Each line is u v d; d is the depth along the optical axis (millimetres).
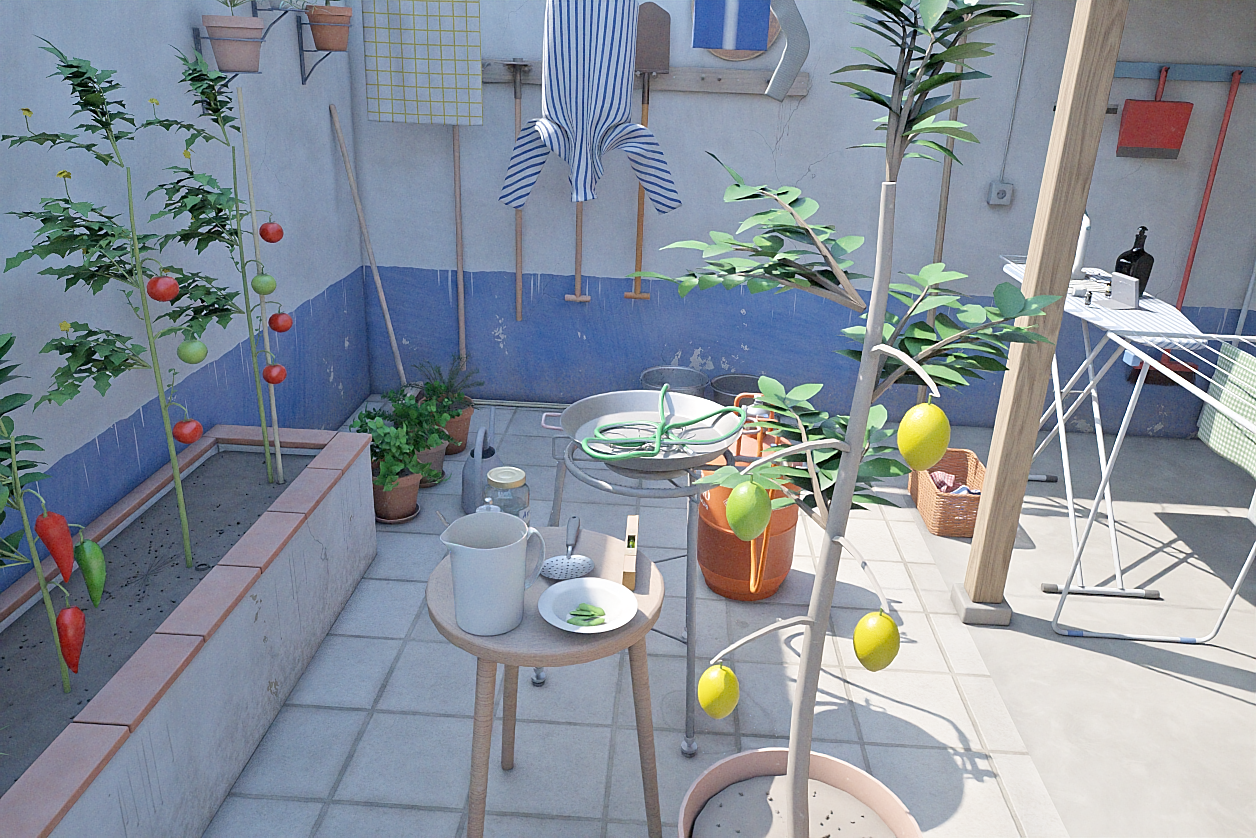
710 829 1569
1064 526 3373
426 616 2681
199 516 2393
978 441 4109
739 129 3855
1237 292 3993
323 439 2788
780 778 1690
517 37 3770
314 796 2026
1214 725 2368
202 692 1876
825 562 1332
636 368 4255
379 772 2100
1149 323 2712
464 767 2125
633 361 4243
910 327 1310
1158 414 4208
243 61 2604
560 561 1780
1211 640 2726
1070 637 2711
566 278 4120
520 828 1966
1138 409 4204
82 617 1633
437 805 2016
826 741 2255
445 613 1606
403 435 2996
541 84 3810
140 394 2451
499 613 1534
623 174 3945
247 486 2565
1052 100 3754
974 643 2664
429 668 2458
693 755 2186
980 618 2744
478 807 1678
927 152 3851
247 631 2068
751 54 3743
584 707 2337
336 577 2623
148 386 2486
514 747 2193
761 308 4124
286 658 2297
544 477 3585
